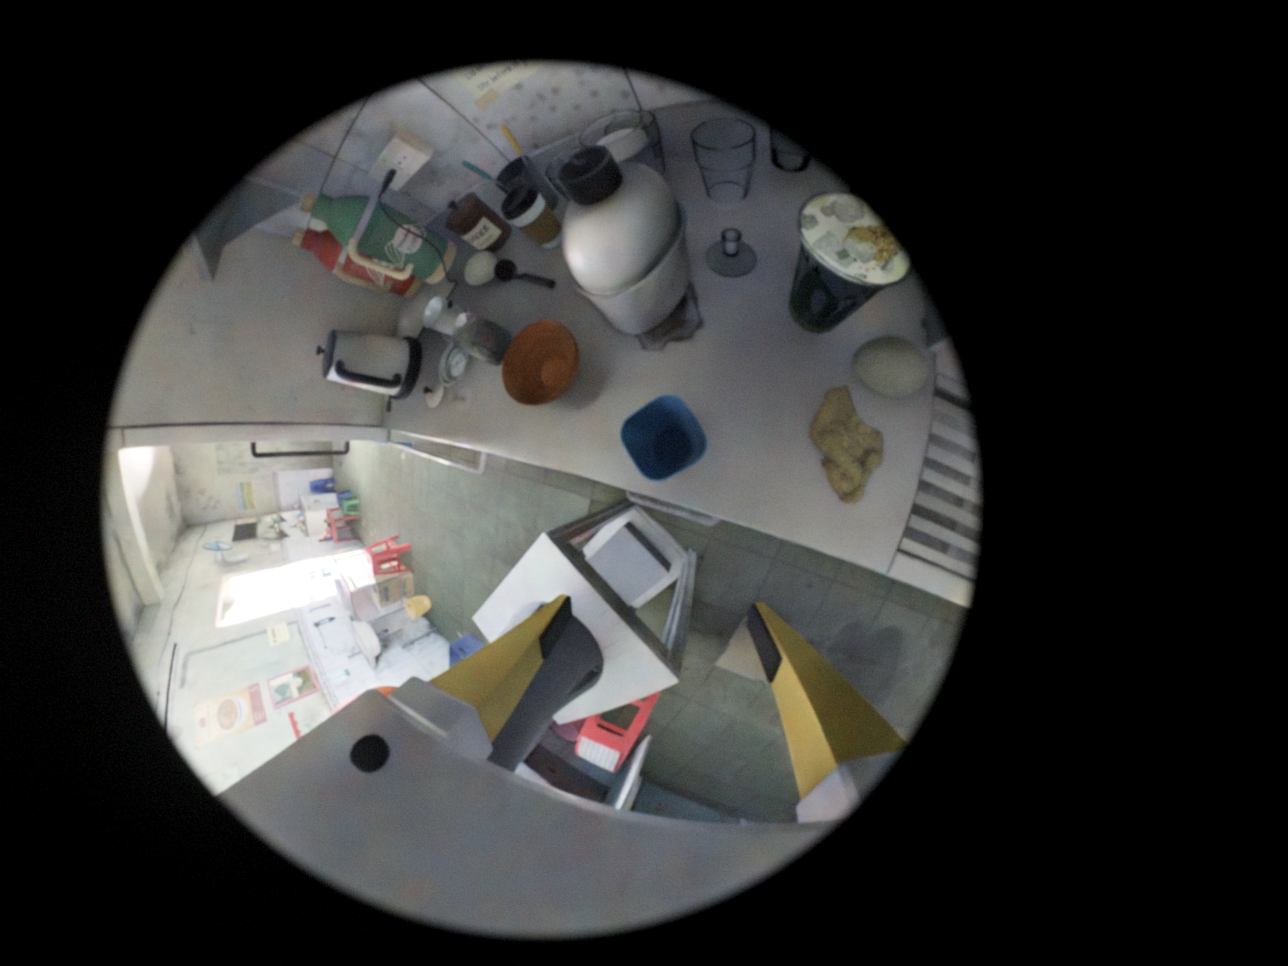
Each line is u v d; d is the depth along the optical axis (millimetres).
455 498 1901
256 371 395
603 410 314
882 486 136
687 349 243
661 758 1121
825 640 649
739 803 779
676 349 250
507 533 1622
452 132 168
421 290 541
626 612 430
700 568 988
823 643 653
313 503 3665
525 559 513
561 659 385
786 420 194
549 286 319
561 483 1352
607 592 447
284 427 507
